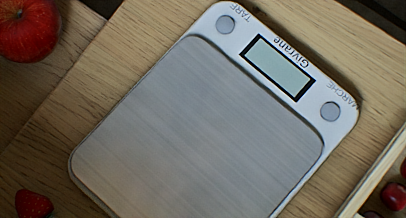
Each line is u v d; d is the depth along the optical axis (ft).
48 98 2.354
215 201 2.165
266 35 2.320
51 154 2.307
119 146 2.210
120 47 2.393
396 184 2.168
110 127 2.225
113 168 2.193
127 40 2.399
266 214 2.154
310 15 2.412
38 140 2.319
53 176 2.290
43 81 2.505
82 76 2.370
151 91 2.251
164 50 2.388
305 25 2.404
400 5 5.520
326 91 2.272
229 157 2.197
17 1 2.377
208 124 2.223
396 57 2.372
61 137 2.320
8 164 2.301
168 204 2.164
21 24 2.344
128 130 2.222
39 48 2.389
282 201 2.167
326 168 2.285
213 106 2.237
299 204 2.258
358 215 1.976
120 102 2.246
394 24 5.492
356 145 2.302
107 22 2.419
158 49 2.389
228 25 2.317
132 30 2.407
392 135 2.309
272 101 2.239
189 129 2.220
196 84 2.255
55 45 2.450
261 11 2.418
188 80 2.259
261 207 2.159
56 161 2.301
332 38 2.391
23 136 2.323
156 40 2.397
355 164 2.287
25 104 2.485
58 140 2.318
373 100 2.338
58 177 2.289
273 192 2.169
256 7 2.422
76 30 2.550
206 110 2.234
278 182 2.177
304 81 2.278
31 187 2.282
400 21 5.497
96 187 2.180
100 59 2.383
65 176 2.289
